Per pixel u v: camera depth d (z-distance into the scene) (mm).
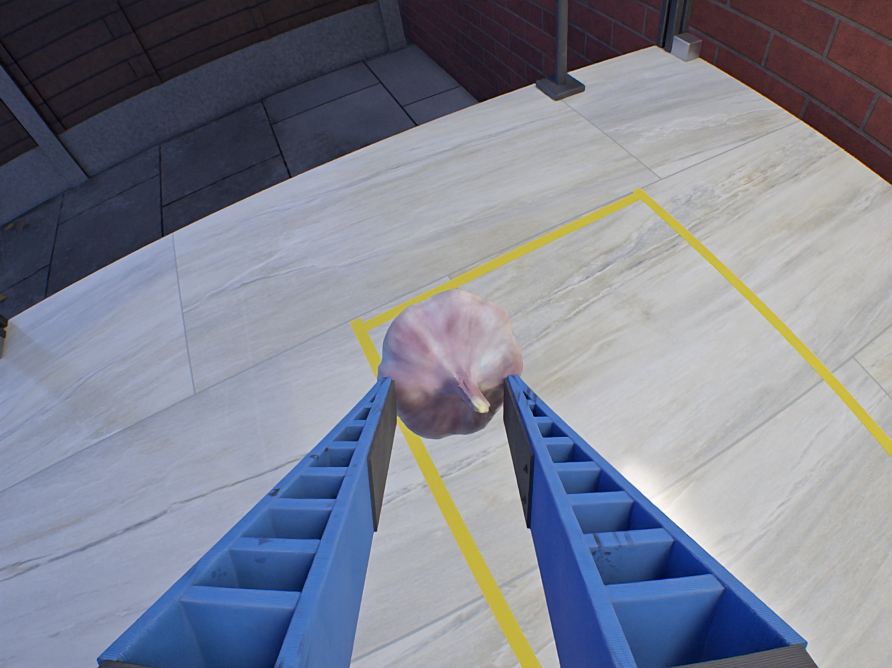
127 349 574
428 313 174
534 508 114
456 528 410
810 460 395
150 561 421
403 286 570
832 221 544
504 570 386
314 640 63
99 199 2167
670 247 552
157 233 1925
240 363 538
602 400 458
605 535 82
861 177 582
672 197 597
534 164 664
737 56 824
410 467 446
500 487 425
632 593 68
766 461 402
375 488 119
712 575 69
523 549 393
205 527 435
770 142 640
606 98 739
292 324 560
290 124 2248
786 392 434
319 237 637
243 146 2201
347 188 687
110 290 642
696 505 392
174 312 598
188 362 549
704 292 511
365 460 112
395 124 2113
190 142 2314
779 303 490
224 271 626
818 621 322
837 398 422
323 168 723
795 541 360
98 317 615
